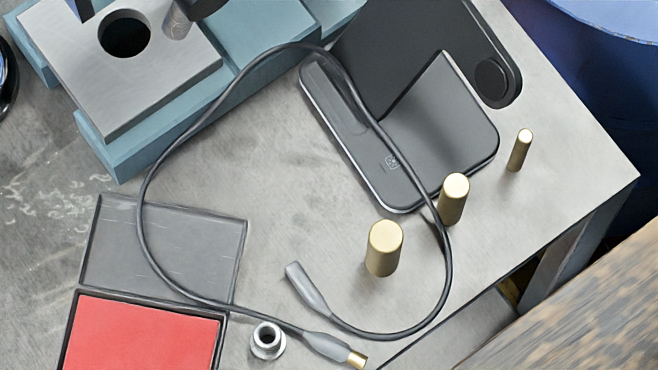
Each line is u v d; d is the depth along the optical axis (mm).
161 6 1275
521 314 1868
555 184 1312
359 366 1264
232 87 1275
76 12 1091
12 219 1301
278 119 1324
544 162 1317
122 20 1305
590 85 1523
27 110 1325
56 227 1300
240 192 1308
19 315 1281
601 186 1312
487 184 1312
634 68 1462
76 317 1266
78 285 1278
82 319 1265
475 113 1309
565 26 1438
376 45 1281
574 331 1078
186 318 1266
